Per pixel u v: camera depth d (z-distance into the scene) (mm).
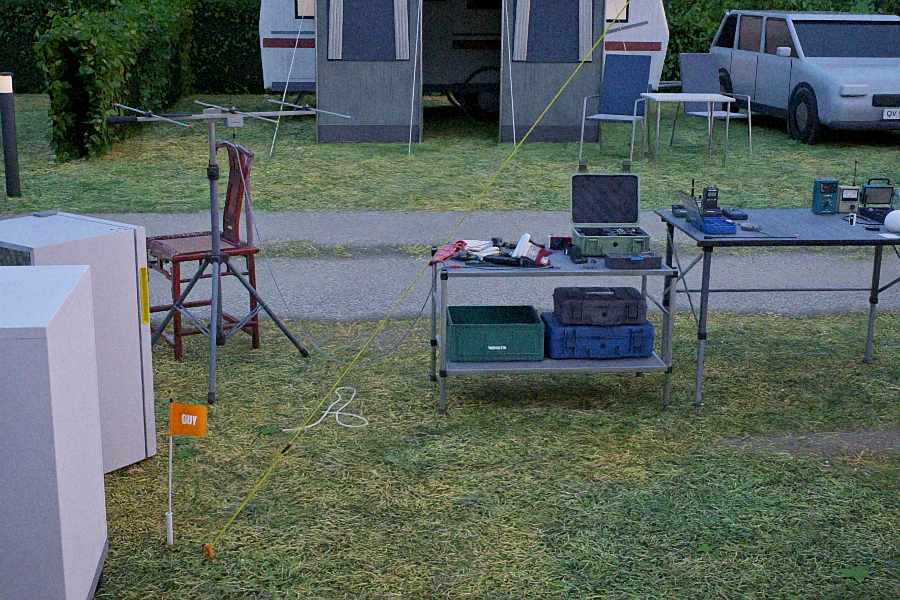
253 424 4717
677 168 11841
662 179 11003
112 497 4022
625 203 5200
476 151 12730
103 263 4032
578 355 4931
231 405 4929
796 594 3415
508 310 5142
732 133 14823
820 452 4488
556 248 5104
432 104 18189
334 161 11972
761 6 20954
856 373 5443
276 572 3446
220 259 5207
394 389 5155
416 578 3479
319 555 3626
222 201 9559
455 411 4865
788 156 12795
